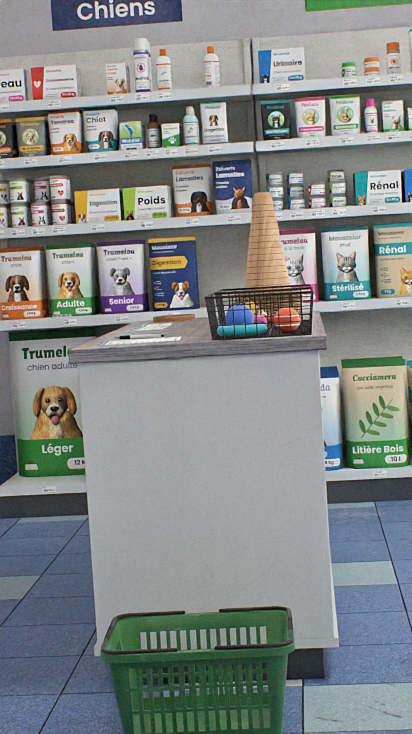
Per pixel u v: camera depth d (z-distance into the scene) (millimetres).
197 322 4054
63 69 5378
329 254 5369
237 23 5662
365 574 4162
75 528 5178
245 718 2920
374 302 5342
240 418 3097
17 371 5671
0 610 3996
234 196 5377
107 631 2876
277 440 3095
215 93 5315
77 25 5713
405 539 4624
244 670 2990
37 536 5068
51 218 5543
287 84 5289
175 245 5442
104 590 3162
